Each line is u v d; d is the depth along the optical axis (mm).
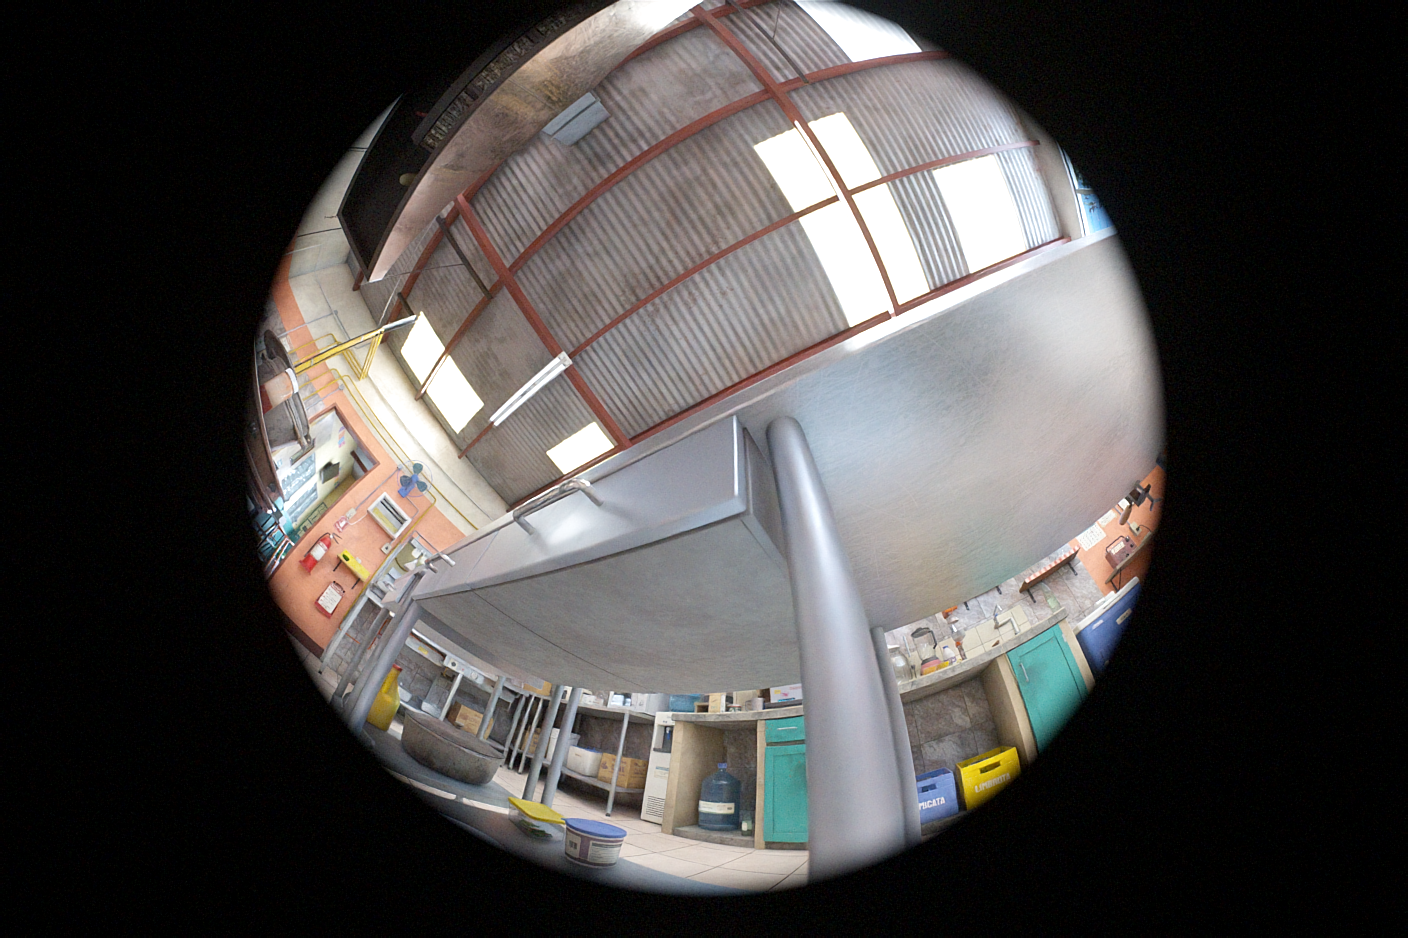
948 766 809
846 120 1377
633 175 1782
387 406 2505
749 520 216
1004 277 208
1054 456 301
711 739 1626
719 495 216
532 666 619
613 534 250
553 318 2421
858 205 1732
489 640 543
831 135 1463
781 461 253
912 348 257
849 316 2188
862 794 56
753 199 1820
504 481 3519
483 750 541
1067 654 604
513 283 2110
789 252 1998
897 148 1415
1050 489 336
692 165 1712
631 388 2687
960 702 1103
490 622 446
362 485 1988
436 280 2239
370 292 2269
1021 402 267
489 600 374
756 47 1099
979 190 1402
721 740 1696
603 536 256
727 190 1808
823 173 1641
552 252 2119
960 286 1790
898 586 482
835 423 310
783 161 1635
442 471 2994
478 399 2918
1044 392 254
